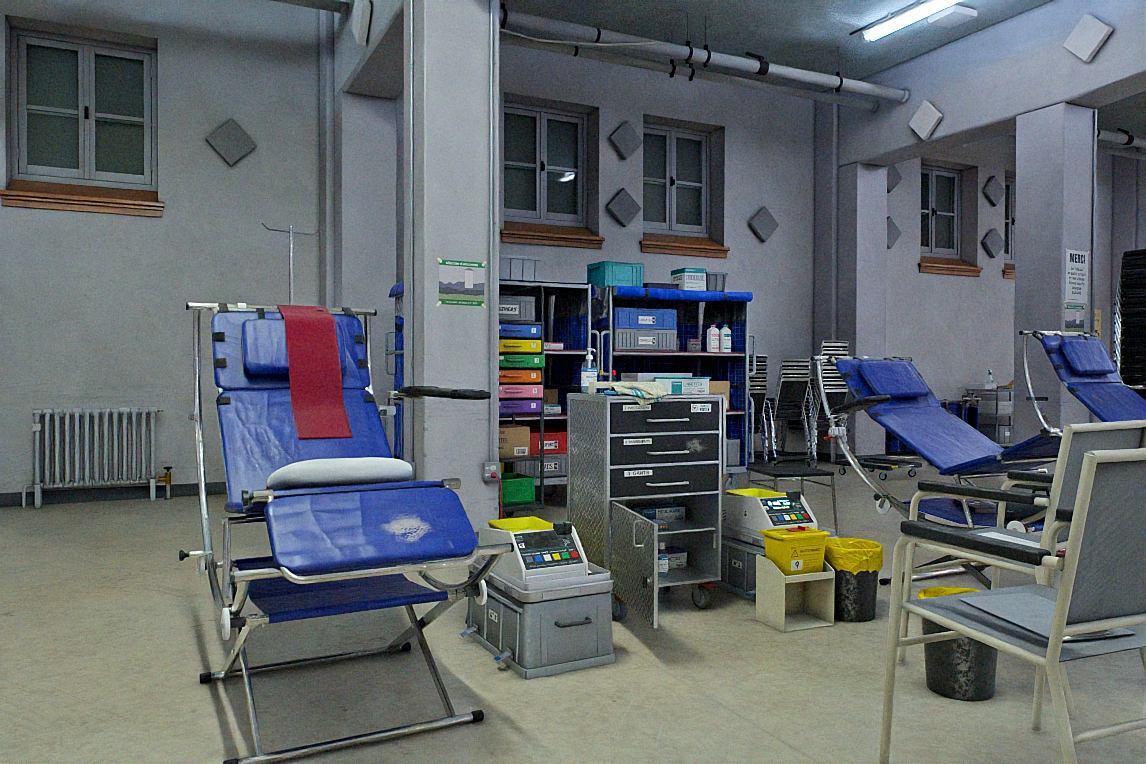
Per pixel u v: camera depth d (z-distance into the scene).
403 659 3.053
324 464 2.332
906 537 2.146
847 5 7.344
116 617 3.557
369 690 2.758
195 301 6.940
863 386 4.430
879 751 2.328
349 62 6.545
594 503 3.577
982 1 7.257
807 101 9.719
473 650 3.152
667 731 2.453
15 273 6.394
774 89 8.408
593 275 6.881
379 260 6.996
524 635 2.882
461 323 4.857
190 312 6.925
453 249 4.830
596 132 8.602
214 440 7.018
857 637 3.317
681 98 8.971
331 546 2.125
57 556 4.700
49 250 6.488
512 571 2.980
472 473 4.899
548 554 2.992
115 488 6.703
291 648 3.169
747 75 9.101
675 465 3.611
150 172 7.026
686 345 7.649
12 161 6.595
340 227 6.898
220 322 3.191
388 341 7.038
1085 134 7.290
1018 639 1.948
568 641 2.938
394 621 3.511
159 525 5.631
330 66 7.094
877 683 2.832
